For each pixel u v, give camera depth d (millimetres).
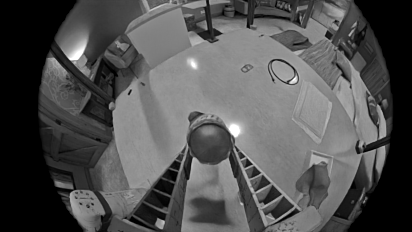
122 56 1314
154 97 489
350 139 277
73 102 552
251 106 424
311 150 295
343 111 352
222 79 490
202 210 280
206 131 68
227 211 273
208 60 553
